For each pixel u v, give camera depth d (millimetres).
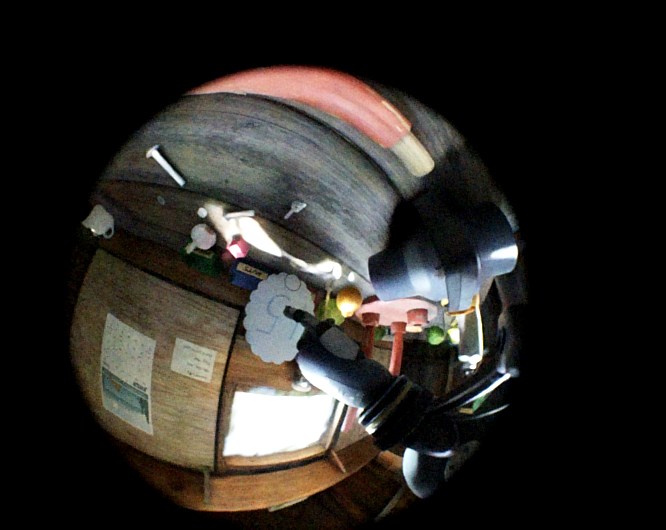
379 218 125
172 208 144
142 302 236
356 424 568
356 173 83
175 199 125
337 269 266
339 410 555
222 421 296
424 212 67
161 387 218
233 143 62
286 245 231
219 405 372
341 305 310
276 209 155
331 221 157
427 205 62
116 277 171
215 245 271
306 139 60
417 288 100
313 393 488
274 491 165
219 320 369
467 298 54
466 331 138
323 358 107
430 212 60
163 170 64
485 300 335
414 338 780
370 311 363
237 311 403
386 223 127
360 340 657
